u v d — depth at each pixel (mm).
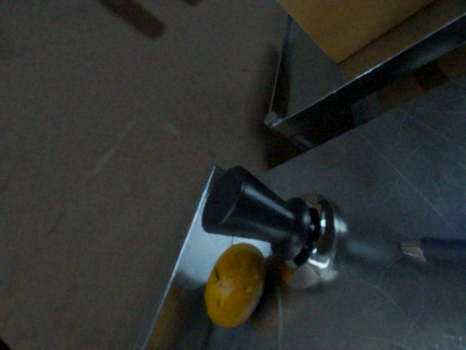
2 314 152
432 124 184
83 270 184
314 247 165
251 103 445
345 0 333
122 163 234
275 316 167
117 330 183
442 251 124
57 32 255
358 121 736
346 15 346
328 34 363
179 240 216
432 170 162
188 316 187
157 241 224
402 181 170
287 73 507
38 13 253
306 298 161
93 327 176
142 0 370
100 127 237
